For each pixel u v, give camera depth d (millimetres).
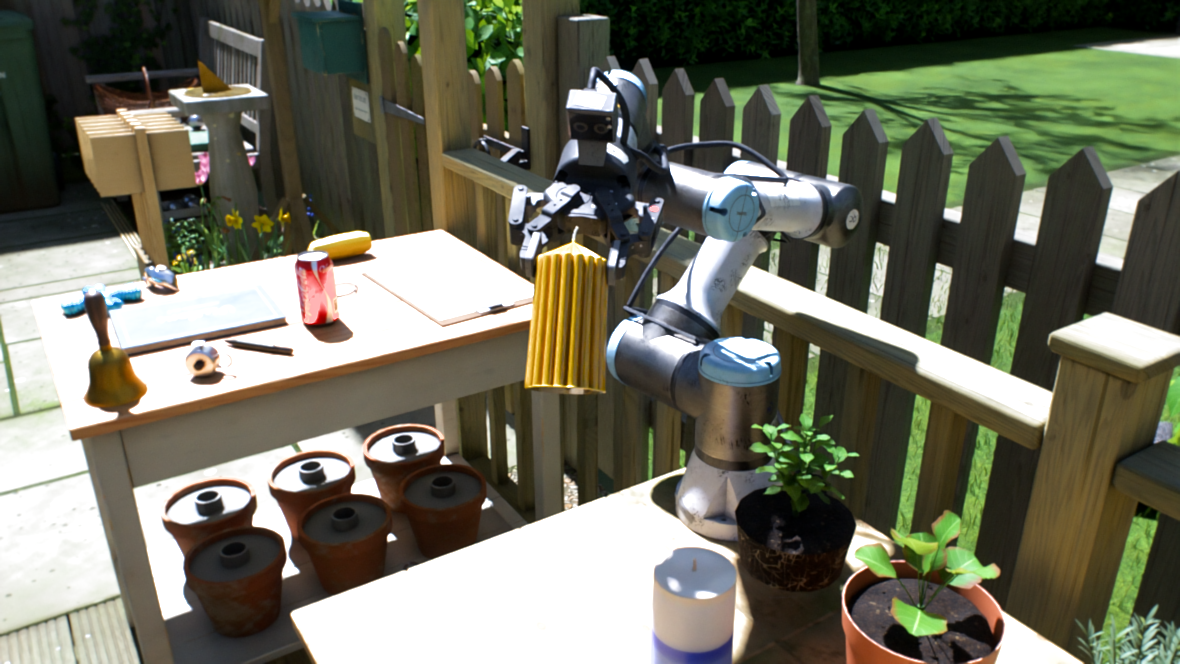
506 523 2006
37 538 2235
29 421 2750
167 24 5190
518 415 2050
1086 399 898
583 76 2094
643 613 948
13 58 4417
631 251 817
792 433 885
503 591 977
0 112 4471
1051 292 1268
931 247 1420
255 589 1629
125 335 1530
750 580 997
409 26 4052
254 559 1684
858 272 1549
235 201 3452
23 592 2056
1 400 2867
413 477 1921
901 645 767
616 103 814
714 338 1121
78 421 1297
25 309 3527
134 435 1354
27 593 2053
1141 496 871
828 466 868
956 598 815
